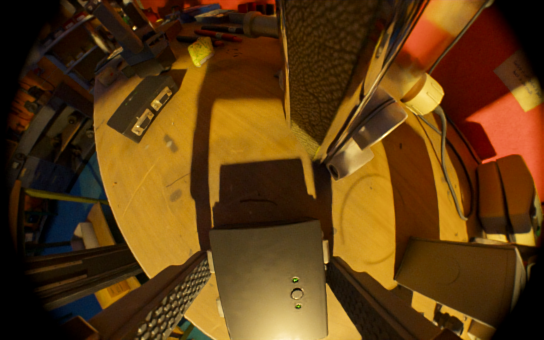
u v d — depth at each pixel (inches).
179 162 3.93
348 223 3.60
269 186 3.86
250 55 6.22
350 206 3.78
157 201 3.43
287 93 2.90
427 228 3.51
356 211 3.73
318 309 1.98
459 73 4.22
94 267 6.67
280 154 4.20
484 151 5.20
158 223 3.21
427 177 4.32
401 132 5.03
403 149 4.69
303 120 3.02
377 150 4.52
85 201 19.68
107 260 9.08
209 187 3.74
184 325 20.85
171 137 4.22
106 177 3.43
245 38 7.27
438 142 5.27
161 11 16.69
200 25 9.41
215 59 6.07
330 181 4.01
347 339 2.14
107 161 3.67
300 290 2.14
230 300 1.99
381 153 4.49
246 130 4.42
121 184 3.44
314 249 2.49
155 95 3.96
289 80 2.45
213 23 9.41
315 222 2.69
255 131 4.42
